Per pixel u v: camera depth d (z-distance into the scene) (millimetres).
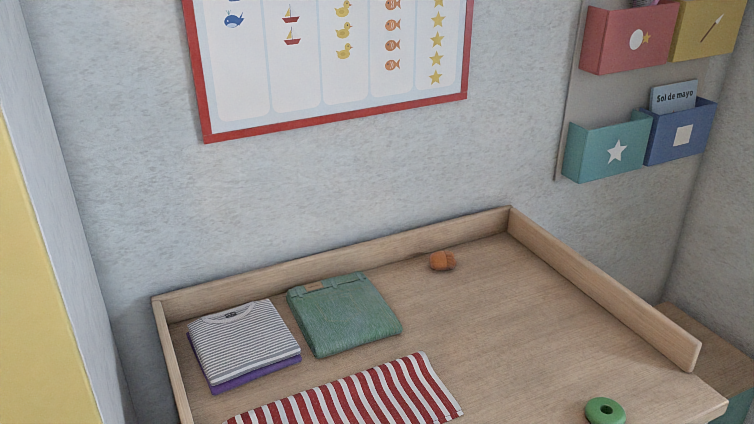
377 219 1454
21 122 627
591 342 1244
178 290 1277
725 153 1829
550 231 1748
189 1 1045
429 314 1323
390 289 1402
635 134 1601
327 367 1185
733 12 1555
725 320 1957
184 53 1092
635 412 1085
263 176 1271
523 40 1404
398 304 1354
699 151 1755
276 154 1261
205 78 1118
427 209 1508
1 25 653
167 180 1184
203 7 1061
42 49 993
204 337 1197
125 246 1208
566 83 1521
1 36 632
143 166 1152
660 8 1439
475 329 1280
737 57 1731
